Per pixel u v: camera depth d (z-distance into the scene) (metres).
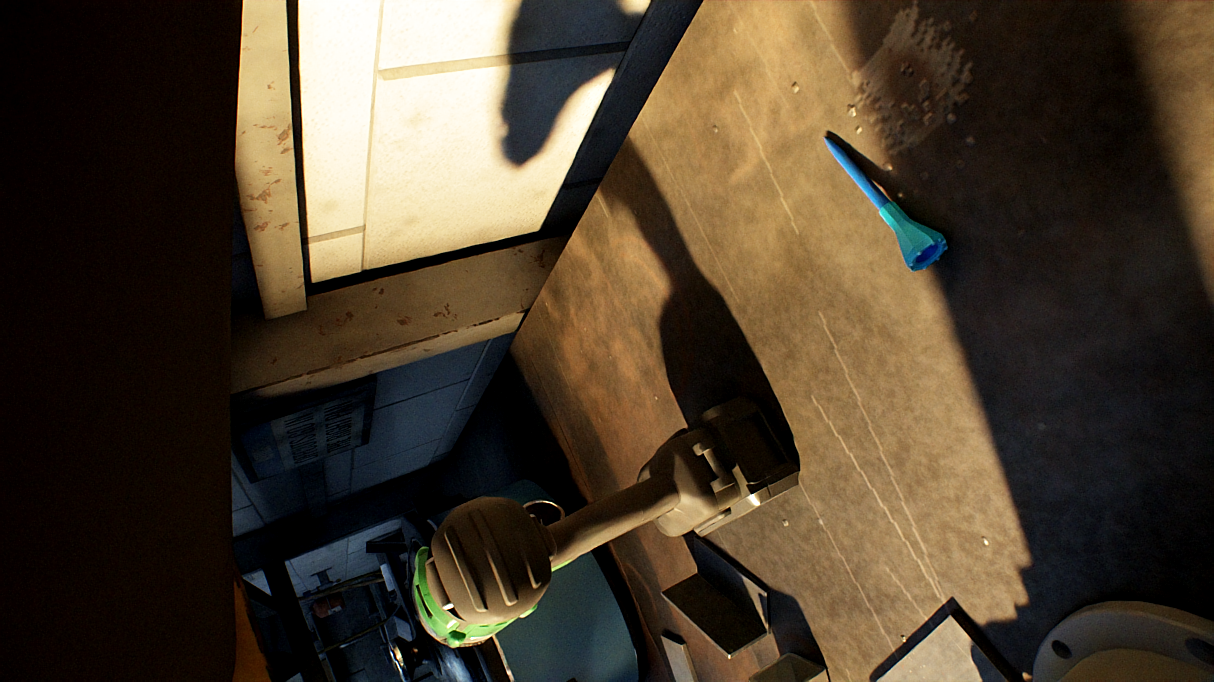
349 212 0.620
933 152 0.298
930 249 0.308
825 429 0.408
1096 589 0.289
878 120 0.317
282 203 0.519
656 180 0.479
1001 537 0.325
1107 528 0.278
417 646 0.749
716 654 0.612
